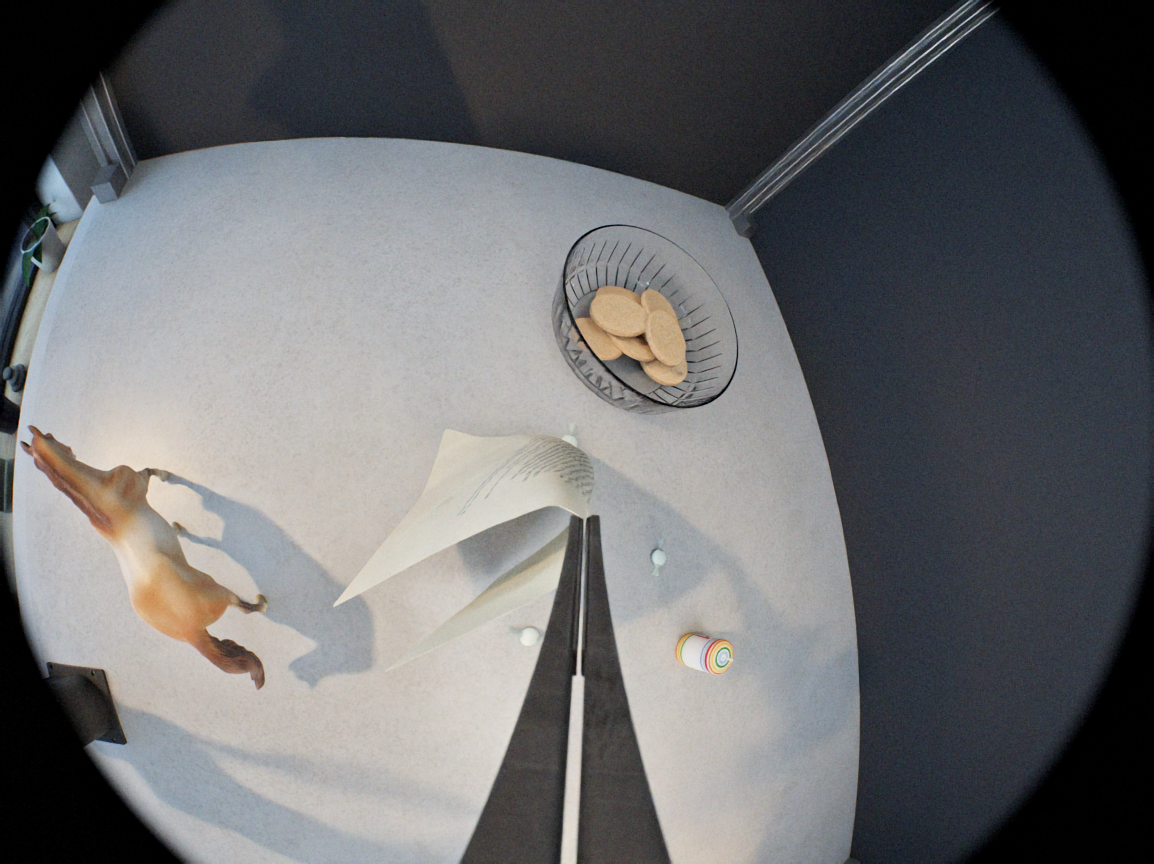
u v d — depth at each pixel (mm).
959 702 335
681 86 428
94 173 420
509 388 402
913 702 412
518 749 61
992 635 316
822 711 463
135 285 238
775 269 676
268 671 227
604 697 73
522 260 456
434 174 440
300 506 285
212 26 159
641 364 455
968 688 328
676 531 438
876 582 520
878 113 404
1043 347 270
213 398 268
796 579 504
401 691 273
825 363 608
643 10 306
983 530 359
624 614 382
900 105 364
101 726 103
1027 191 238
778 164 579
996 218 294
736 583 454
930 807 300
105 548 177
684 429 485
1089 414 214
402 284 382
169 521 221
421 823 229
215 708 189
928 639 416
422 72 344
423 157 441
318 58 270
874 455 533
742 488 502
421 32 289
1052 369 261
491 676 310
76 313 192
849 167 487
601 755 60
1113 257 147
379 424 336
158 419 235
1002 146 246
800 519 541
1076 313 217
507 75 380
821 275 589
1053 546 254
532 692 74
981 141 272
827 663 492
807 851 368
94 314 207
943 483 423
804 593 505
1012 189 258
